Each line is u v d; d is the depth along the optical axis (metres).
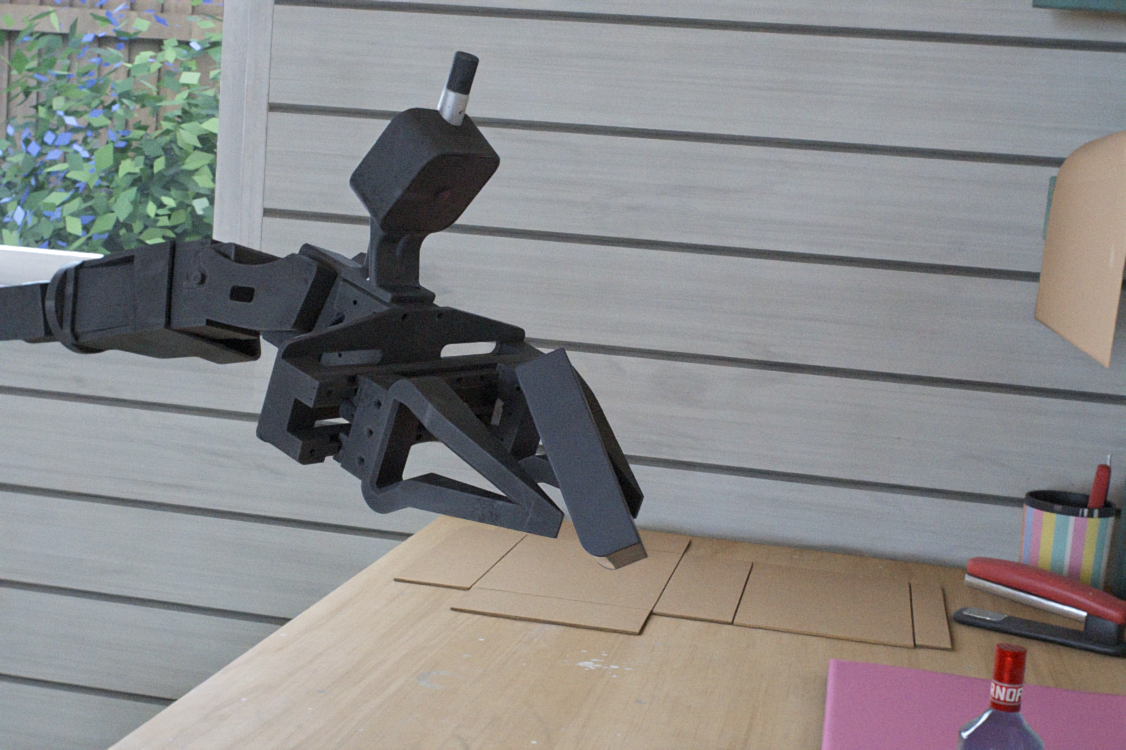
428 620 1.239
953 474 1.640
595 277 1.695
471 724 1.010
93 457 1.840
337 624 1.209
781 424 1.671
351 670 1.100
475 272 1.721
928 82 1.602
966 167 1.604
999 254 1.607
